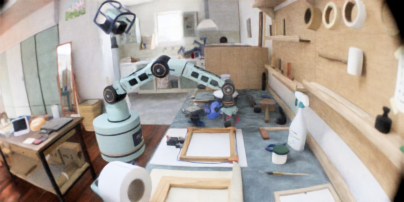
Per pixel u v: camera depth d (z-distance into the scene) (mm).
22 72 3452
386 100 334
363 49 426
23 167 1584
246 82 1980
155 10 5230
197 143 997
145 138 2954
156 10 5227
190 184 686
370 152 402
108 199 530
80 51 3168
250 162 817
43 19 2868
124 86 1137
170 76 5851
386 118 297
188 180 708
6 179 1644
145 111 4102
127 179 533
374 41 359
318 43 767
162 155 904
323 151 729
